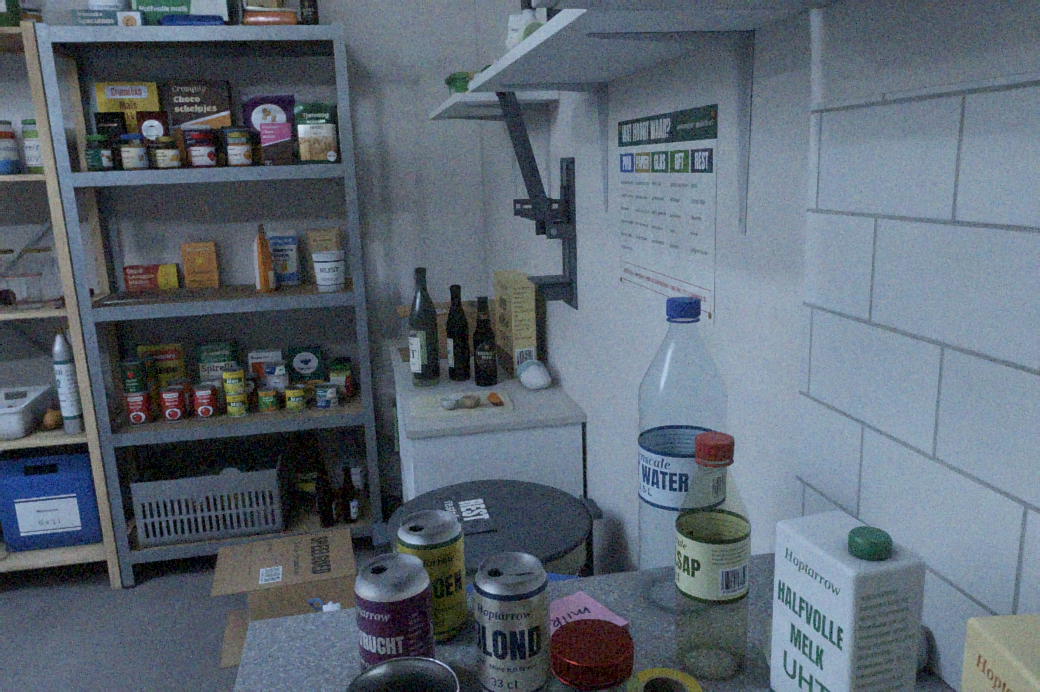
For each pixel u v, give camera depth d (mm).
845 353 809
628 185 1436
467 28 2966
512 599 664
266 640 802
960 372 653
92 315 2551
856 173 768
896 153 709
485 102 1885
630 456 1549
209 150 2577
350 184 2617
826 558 538
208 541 2795
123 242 2896
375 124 2975
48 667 2326
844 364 812
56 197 2460
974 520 650
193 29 2437
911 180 693
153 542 2761
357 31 2897
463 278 3158
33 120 2625
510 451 1827
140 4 2600
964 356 647
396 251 3087
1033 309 577
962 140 631
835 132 797
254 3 2699
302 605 2304
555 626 789
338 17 2875
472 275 3163
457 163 3061
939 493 689
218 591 2260
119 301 2575
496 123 2704
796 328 913
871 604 521
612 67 1277
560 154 1897
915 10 684
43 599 2706
